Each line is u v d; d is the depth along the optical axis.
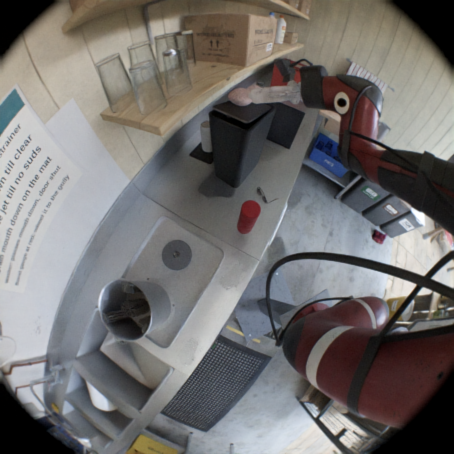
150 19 0.219
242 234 0.649
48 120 0.203
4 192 0.146
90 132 0.348
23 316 0.220
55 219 0.349
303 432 0.650
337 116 1.005
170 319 0.520
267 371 1.101
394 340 0.062
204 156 0.784
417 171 0.110
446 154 0.530
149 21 0.217
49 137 0.227
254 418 0.853
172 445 0.457
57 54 0.101
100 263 0.592
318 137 1.519
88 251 0.529
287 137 0.848
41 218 0.291
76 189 0.394
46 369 0.255
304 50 0.928
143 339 0.491
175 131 0.723
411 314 0.680
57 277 0.402
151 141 0.620
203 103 0.778
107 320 0.351
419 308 0.633
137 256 0.602
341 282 1.396
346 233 1.588
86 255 0.524
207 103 0.808
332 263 1.472
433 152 0.700
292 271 1.455
